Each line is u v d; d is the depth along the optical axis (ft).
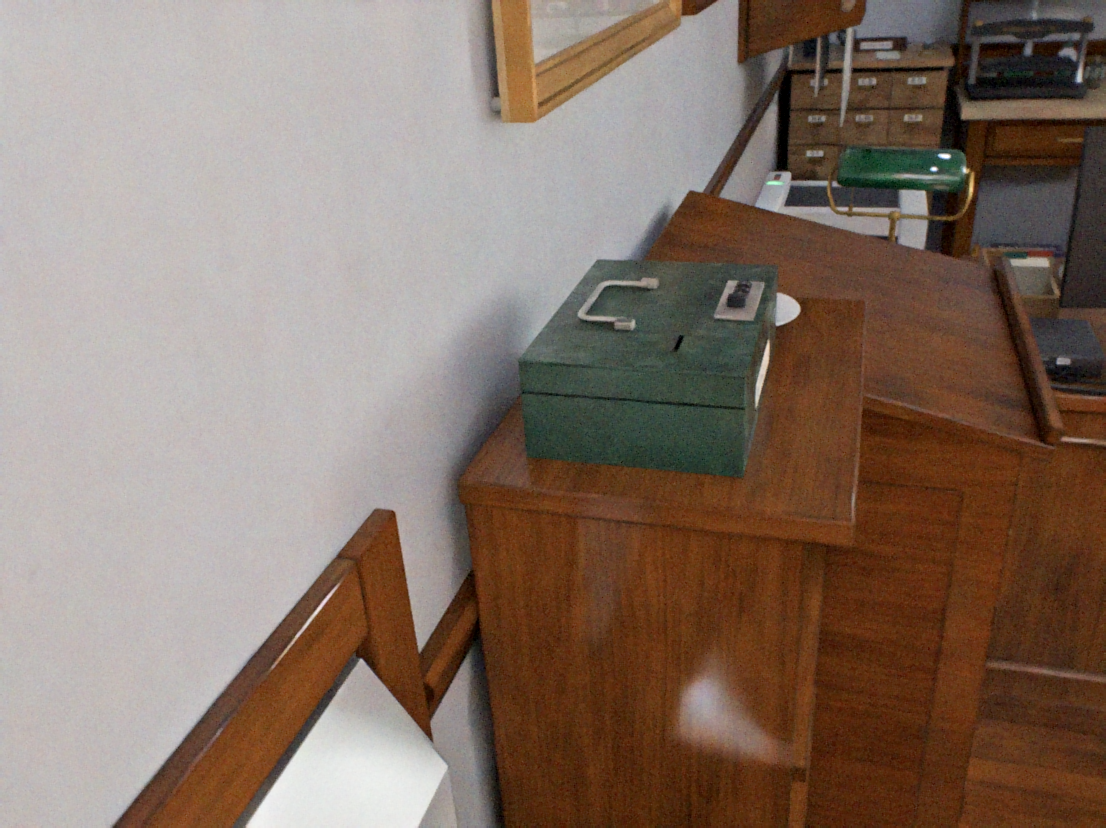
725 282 2.962
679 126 5.753
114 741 1.555
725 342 2.562
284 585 2.001
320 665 2.049
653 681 2.772
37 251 1.334
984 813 6.052
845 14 7.685
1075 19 11.667
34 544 1.369
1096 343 5.809
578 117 3.752
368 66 2.166
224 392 1.758
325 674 2.073
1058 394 5.587
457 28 2.609
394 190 2.332
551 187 3.497
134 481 1.552
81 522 1.450
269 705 1.872
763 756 2.779
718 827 2.964
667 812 2.999
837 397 2.883
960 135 11.944
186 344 1.648
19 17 1.277
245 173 1.767
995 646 6.458
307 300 2.000
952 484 3.875
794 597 2.500
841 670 4.436
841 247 5.182
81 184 1.400
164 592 1.643
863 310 3.464
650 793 2.983
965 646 4.198
